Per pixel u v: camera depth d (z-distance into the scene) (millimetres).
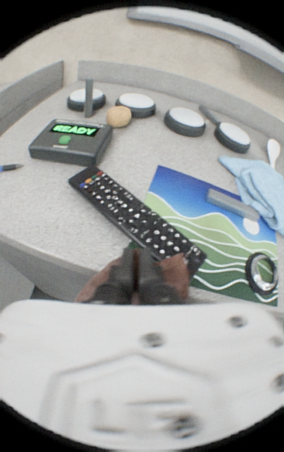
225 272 255
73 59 460
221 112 534
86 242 242
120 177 305
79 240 242
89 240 244
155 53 425
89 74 498
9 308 52
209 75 451
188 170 343
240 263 266
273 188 328
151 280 98
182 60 429
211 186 333
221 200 298
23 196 257
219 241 278
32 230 235
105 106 423
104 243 246
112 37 385
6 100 335
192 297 233
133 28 351
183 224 281
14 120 412
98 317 55
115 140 352
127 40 393
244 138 401
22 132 333
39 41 372
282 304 243
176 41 374
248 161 406
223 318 55
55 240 235
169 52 413
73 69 497
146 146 358
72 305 59
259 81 406
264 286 243
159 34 362
